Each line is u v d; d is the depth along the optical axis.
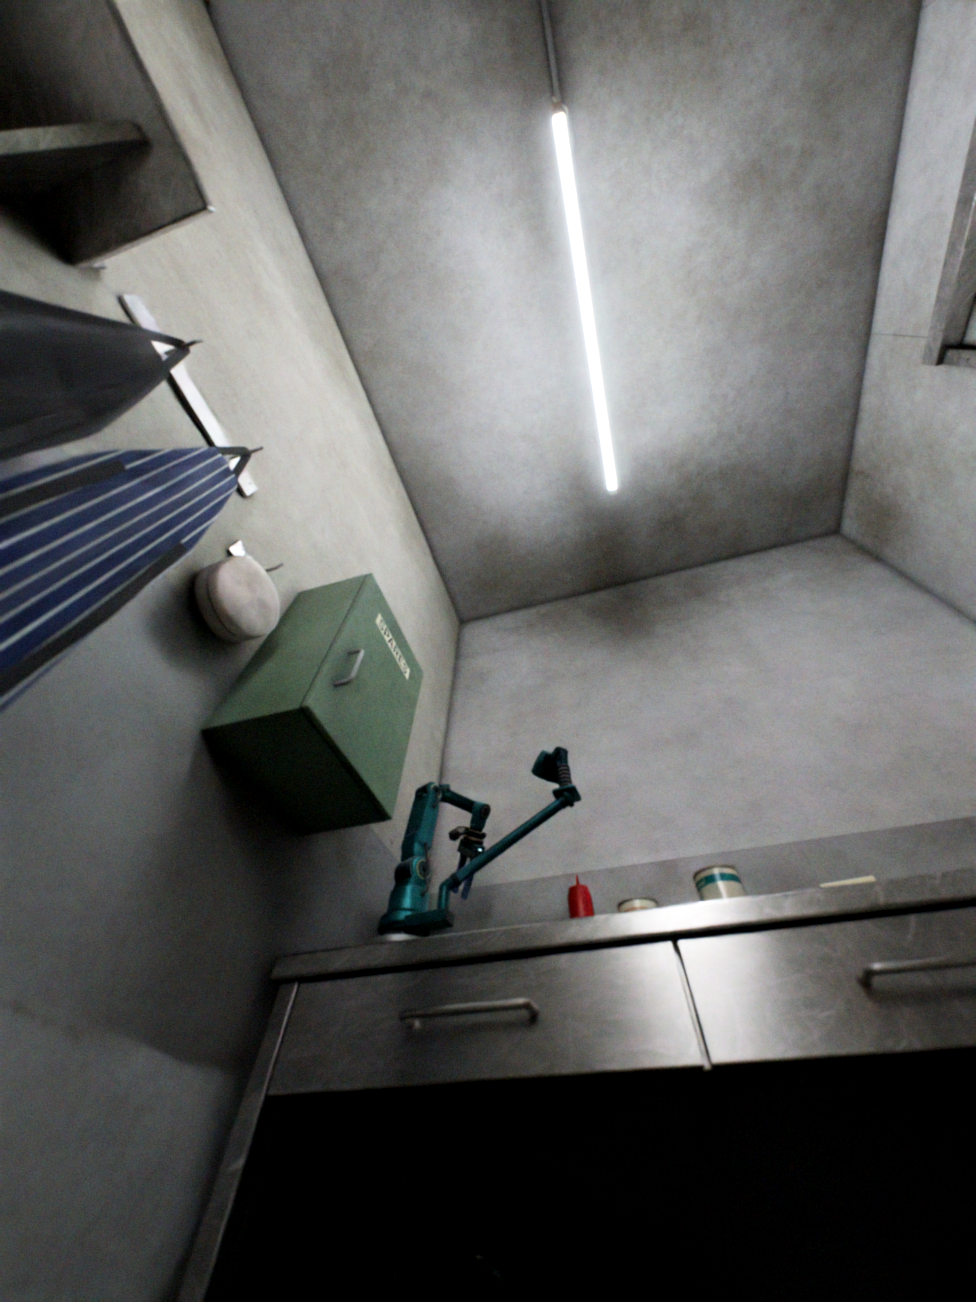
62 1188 0.512
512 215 1.758
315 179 1.698
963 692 1.581
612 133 1.630
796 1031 0.595
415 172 1.688
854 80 1.558
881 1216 0.829
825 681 1.775
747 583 2.391
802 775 1.508
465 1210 0.971
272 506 1.200
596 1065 0.622
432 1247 0.944
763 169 1.685
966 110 1.406
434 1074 0.663
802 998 0.618
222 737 0.836
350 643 0.991
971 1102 0.791
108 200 0.738
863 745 1.531
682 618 2.314
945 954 0.614
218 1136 0.692
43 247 0.745
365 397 2.104
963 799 1.322
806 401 2.139
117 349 0.756
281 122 1.613
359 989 0.780
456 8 1.467
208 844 0.789
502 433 2.219
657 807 1.561
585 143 1.645
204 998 0.720
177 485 0.796
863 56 1.527
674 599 2.457
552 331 1.977
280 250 1.591
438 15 1.476
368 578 1.165
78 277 0.795
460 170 1.685
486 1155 1.026
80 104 0.677
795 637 1.999
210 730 0.825
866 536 2.308
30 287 0.709
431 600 2.385
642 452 2.272
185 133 1.201
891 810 1.352
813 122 1.615
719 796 1.530
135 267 0.927
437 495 2.398
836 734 1.589
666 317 1.948
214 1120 0.692
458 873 1.015
